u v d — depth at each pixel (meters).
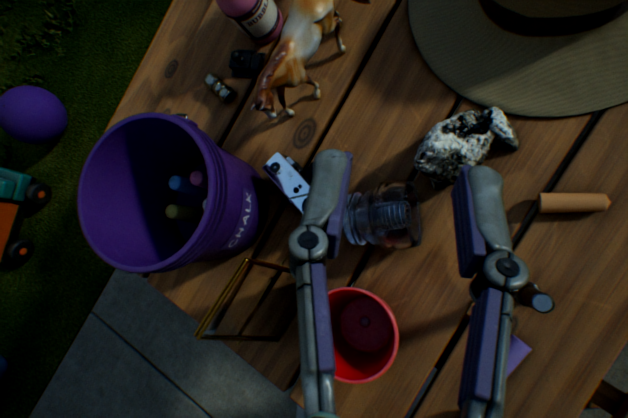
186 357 1.514
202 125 0.720
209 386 1.474
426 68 0.612
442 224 0.581
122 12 1.783
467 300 0.560
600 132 0.537
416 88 0.613
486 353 0.112
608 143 0.533
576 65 0.542
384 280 0.596
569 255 0.531
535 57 0.555
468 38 0.586
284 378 0.626
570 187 0.539
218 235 0.543
